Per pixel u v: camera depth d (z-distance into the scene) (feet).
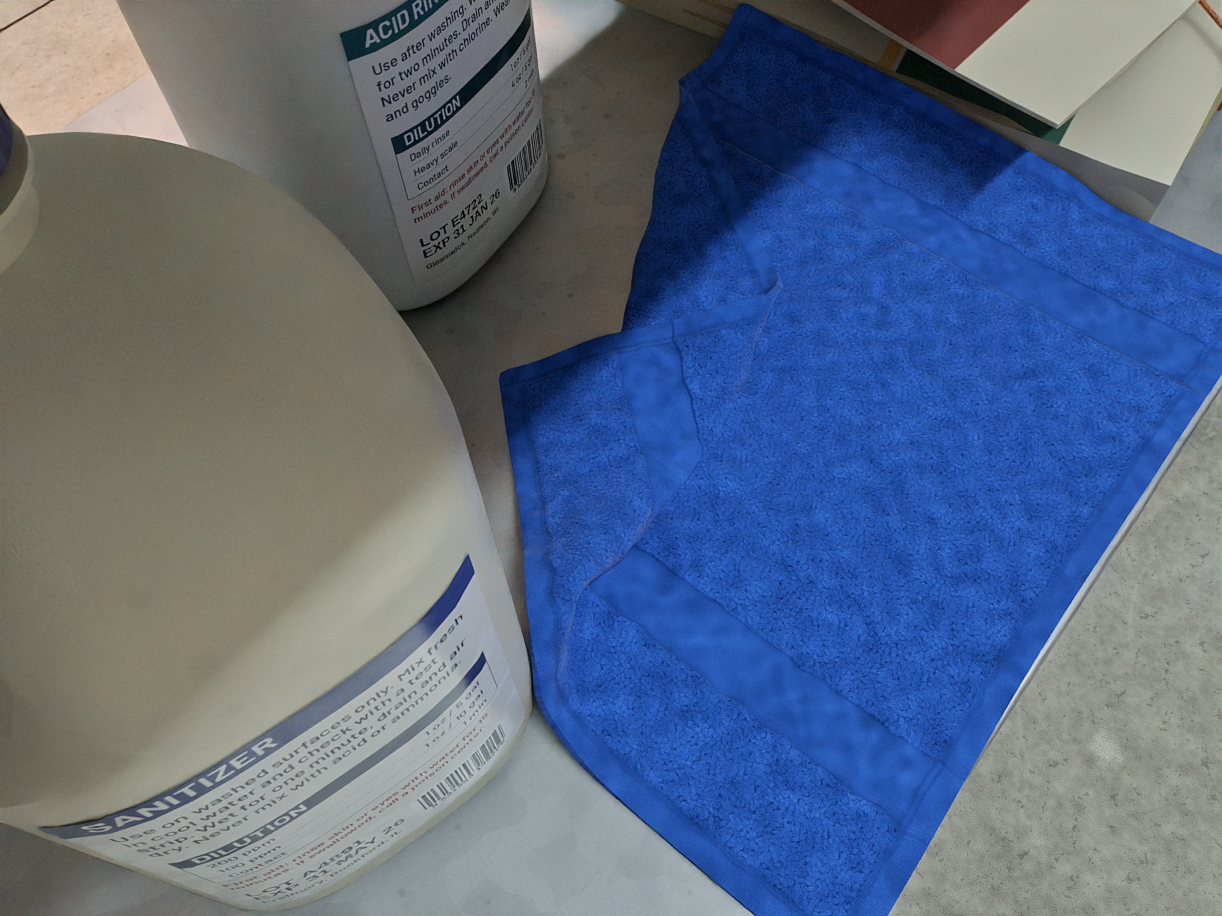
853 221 1.724
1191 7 1.661
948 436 1.497
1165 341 1.571
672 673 1.327
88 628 0.625
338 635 0.741
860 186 1.765
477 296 1.686
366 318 0.751
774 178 1.783
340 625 0.735
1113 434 1.489
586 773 1.277
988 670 1.314
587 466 1.457
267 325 0.668
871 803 1.234
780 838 1.217
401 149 1.384
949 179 1.766
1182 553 2.322
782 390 1.551
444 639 0.882
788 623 1.357
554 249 1.733
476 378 1.599
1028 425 1.502
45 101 3.286
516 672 1.150
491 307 1.672
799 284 1.657
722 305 1.544
